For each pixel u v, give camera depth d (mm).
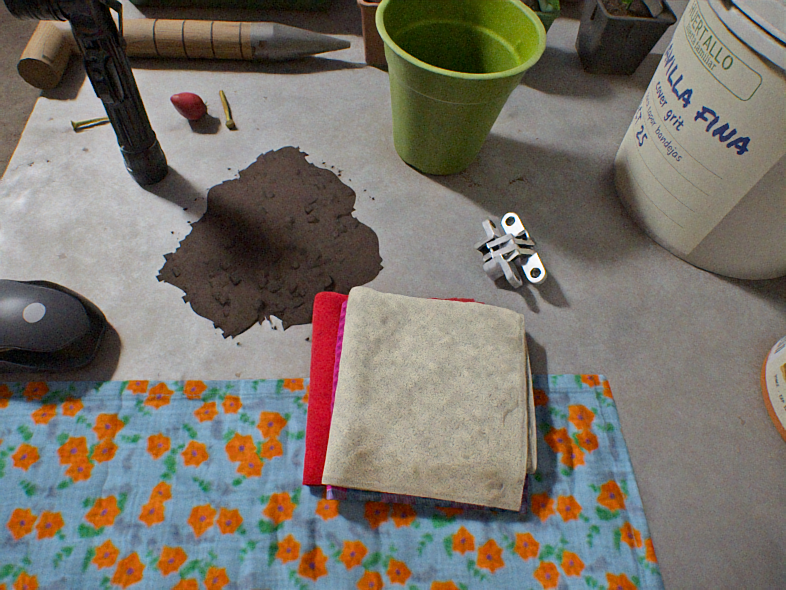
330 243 389
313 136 457
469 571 285
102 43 317
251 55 491
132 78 350
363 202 421
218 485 299
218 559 279
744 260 387
